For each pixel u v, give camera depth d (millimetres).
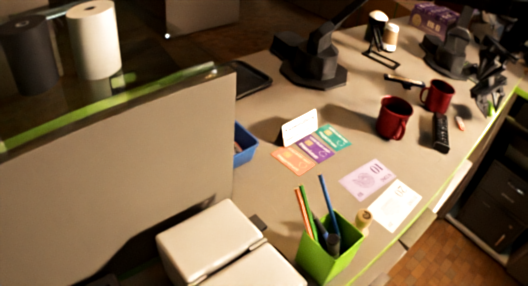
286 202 643
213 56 3075
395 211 639
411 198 669
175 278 434
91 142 320
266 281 396
